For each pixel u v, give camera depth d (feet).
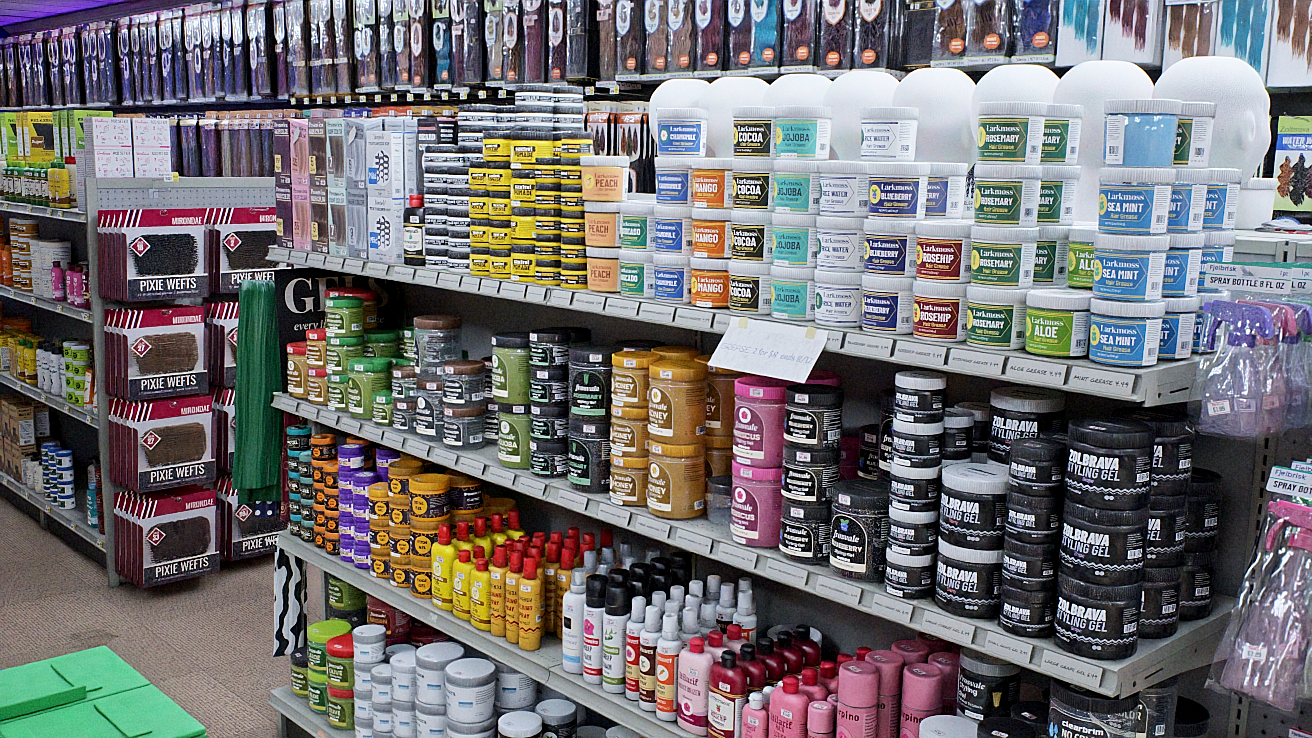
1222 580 6.488
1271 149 11.895
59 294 16.597
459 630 9.442
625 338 9.752
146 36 29.506
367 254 9.914
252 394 11.281
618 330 9.804
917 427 6.182
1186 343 5.576
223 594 15.562
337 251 10.241
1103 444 5.452
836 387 6.878
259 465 11.373
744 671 7.445
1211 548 6.068
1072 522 5.606
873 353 6.272
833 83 8.018
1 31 39.022
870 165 6.224
